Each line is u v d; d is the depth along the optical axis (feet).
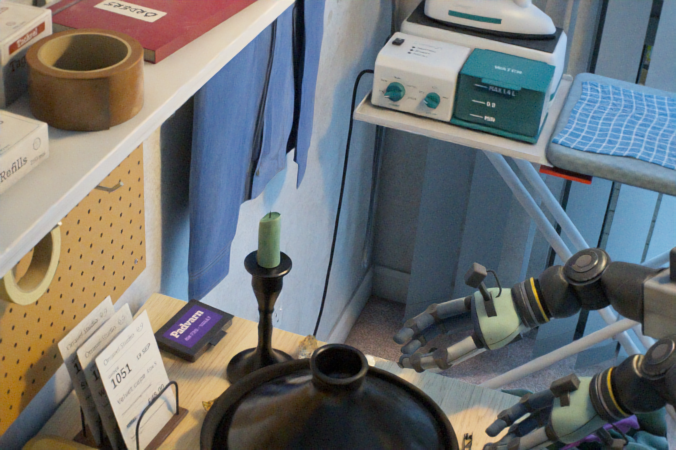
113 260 4.542
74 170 2.696
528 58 6.865
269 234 4.213
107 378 3.994
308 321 8.201
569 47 7.823
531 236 8.783
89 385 4.023
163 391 4.184
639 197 8.230
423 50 6.885
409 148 9.092
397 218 9.489
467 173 8.801
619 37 7.597
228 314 4.896
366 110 6.933
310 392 3.895
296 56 5.779
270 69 5.267
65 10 3.401
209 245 5.194
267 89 5.326
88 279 4.357
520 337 4.526
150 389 4.237
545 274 4.375
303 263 7.664
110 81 2.811
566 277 4.340
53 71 2.795
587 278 4.263
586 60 8.166
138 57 2.895
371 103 7.019
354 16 7.335
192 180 4.928
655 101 7.177
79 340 4.091
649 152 6.574
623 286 4.135
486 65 6.734
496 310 4.394
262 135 5.494
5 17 2.972
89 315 4.142
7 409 3.944
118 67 2.837
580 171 6.485
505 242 9.242
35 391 4.132
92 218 4.261
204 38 3.394
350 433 3.835
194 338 4.738
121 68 2.834
